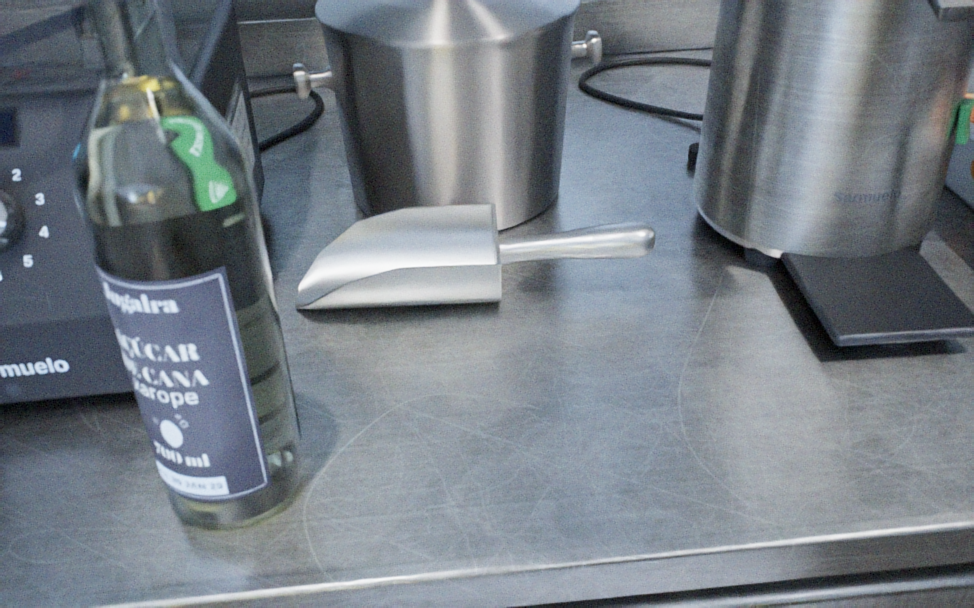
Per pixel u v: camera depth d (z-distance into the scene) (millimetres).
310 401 543
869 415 518
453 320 606
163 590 434
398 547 451
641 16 987
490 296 592
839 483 476
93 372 520
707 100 652
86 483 493
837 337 548
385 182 679
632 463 493
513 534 455
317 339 593
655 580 451
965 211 703
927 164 594
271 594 432
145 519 471
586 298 622
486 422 523
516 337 588
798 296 616
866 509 461
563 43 650
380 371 564
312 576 438
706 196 664
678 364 561
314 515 469
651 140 824
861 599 514
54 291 498
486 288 584
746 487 476
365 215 727
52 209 499
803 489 474
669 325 594
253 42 963
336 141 844
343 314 616
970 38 559
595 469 490
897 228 612
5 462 508
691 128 843
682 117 854
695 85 928
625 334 588
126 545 457
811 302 582
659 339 582
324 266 646
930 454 492
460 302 601
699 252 666
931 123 576
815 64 557
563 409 530
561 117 692
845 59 548
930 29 538
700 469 488
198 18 602
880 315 562
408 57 607
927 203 616
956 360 556
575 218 712
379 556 446
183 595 431
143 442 518
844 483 476
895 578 517
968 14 476
